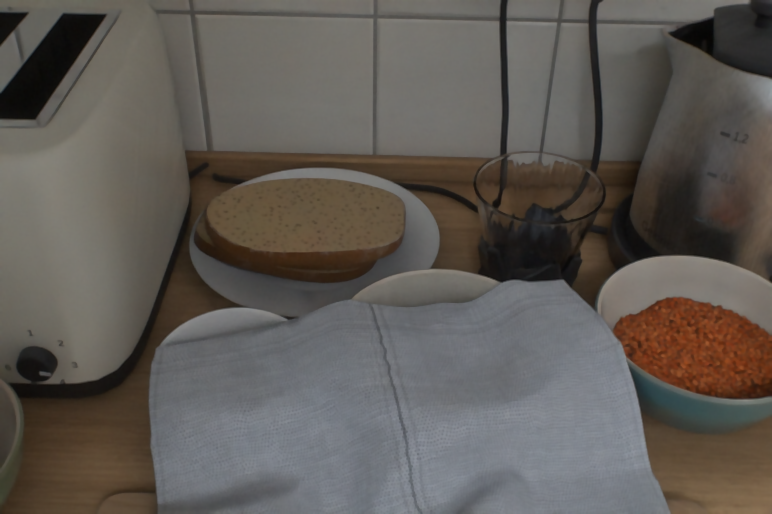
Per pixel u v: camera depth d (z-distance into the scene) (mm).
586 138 794
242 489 497
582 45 740
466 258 723
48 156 492
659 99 769
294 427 521
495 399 507
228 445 512
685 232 646
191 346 560
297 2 723
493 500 479
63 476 545
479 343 564
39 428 575
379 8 725
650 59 747
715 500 538
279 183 717
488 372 538
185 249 727
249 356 554
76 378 573
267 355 554
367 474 497
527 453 515
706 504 535
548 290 589
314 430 521
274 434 518
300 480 510
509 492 489
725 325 610
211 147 809
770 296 599
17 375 571
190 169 808
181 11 730
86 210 517
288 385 533
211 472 509
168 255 676
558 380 524
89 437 569
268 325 592
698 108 610
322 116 787
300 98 776
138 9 648
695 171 624
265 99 778
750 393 561
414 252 707
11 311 538
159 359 551
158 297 650
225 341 564
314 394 526
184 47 750
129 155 575
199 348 559
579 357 542
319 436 520
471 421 496
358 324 557
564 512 505
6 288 527
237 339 566
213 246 684
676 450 568
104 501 509
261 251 647
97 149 523
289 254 649
